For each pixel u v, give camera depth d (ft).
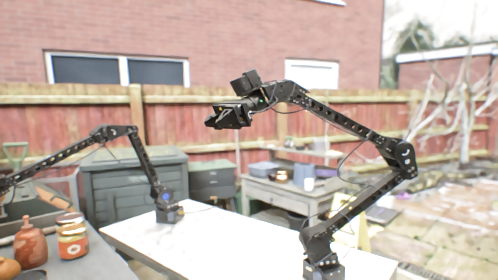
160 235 3.854
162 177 7.572
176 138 10.454
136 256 3.521
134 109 9.420
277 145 9.212
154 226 4.137
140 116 9.529
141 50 13.265
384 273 2.965
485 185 13.320
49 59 11.988
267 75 16.140
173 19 13.647
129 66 13.357
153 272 6.980
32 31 11.506
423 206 10.666
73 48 12.160
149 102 9.906
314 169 7.931
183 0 13.710
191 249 3.479
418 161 16.147
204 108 10.737
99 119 9.348
